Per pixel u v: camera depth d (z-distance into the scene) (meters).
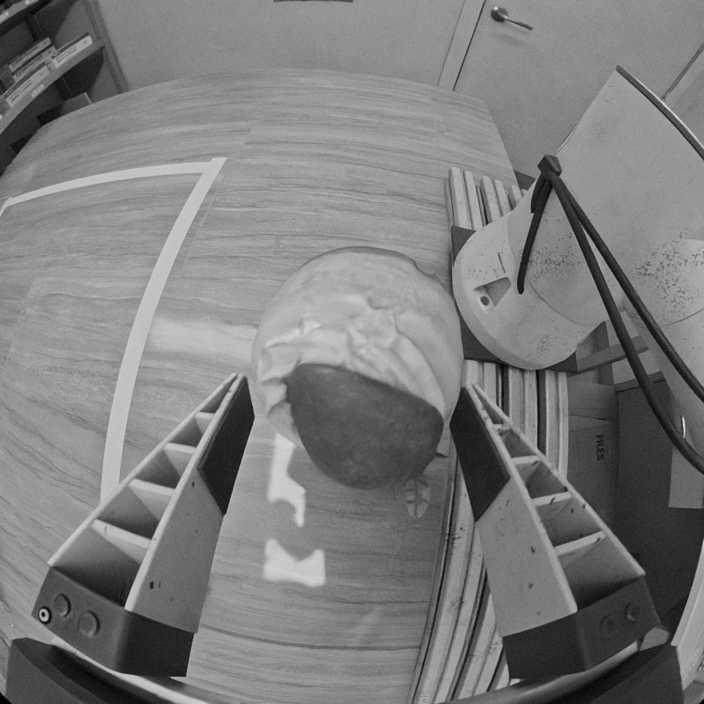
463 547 0.191
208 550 0.056
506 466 0.061
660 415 0.073
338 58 0.807
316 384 0.065
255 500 0.216
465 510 0.201
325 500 0.222
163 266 0.269
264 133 0.345
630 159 0.075
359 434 0.065
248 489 0.218
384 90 0.415
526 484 0.065
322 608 0.191
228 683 0.148
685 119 0.457
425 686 0.144
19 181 0.304
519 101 0.845
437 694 0.140
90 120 0.365
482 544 0.064
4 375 0.205
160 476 0.057
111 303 0.251
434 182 0.339
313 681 0.161
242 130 0.346
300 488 0.223
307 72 0.424
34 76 0.282
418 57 0.766
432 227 0.314
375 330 0.073
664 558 0.523
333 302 0.076
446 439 0.246
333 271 0.086
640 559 0.639
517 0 0.417
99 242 0.272
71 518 0.179
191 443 0.069
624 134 0.071
